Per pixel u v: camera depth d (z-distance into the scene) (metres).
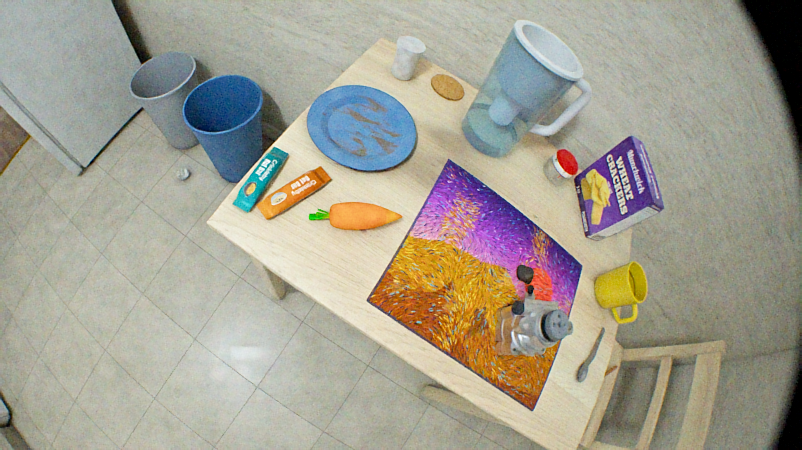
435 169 0.519
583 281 0.475
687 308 0.516
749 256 0.250
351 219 0.446
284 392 1.100
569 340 0.442
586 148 0.516
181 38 1.057
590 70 0.379
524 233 0.494
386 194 0.500
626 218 0.389
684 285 0.491
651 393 0.752
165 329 1.141
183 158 1.353
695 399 0.362
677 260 0.475
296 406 1.087
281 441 1.047
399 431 1.071
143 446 1.003
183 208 1.284
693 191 0.340
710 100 0.200
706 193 0.310
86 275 1.181
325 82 0.899
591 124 0.464
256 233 0.473
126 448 0.993
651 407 0.506
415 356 0.431
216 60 1.088
